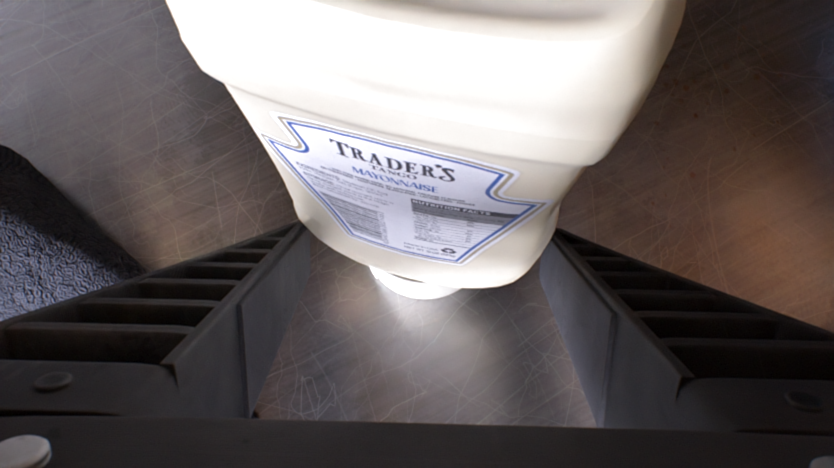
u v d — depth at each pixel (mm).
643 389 101
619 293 125
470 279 166
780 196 219
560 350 205
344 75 81
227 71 93
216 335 105
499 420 199
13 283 185
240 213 221
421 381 203
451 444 63
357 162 114
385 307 210
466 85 77
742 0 242
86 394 80
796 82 232
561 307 157
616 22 72
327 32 76
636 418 104
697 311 125
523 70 74
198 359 97
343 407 201
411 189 119
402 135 91
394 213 135
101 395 80
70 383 82
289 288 158
